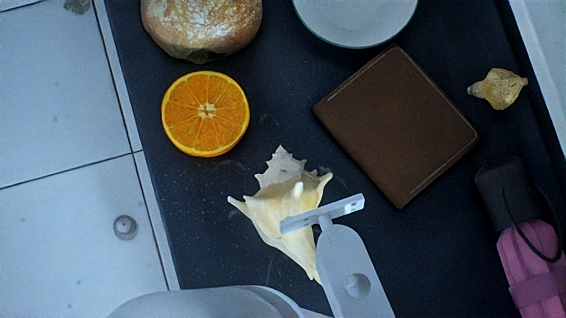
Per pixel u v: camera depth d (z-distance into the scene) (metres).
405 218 0.937
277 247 0.921
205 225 0.931
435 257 0.929
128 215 1.841
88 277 1.814
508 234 0.896
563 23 0.517
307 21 0.954
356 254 0.809
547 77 0.513
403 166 0.930
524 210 0.893
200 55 0.952
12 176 1.852
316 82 0.965
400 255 0.929
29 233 1.829
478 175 0.912
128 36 0.971
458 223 0.937
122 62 0.965
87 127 1.876
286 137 0.952
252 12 0.938
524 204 0.894
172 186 0.939
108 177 1.855
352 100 0.943
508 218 0.895
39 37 1.913
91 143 1.869
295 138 0.952
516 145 0.955
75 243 1.827
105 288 1.810
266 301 0.585
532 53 0.524
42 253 1.821
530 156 0.953
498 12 0.986
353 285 0.791
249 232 0.931
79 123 1.877
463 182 0.946
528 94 0.968
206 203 0.936
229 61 0.967
